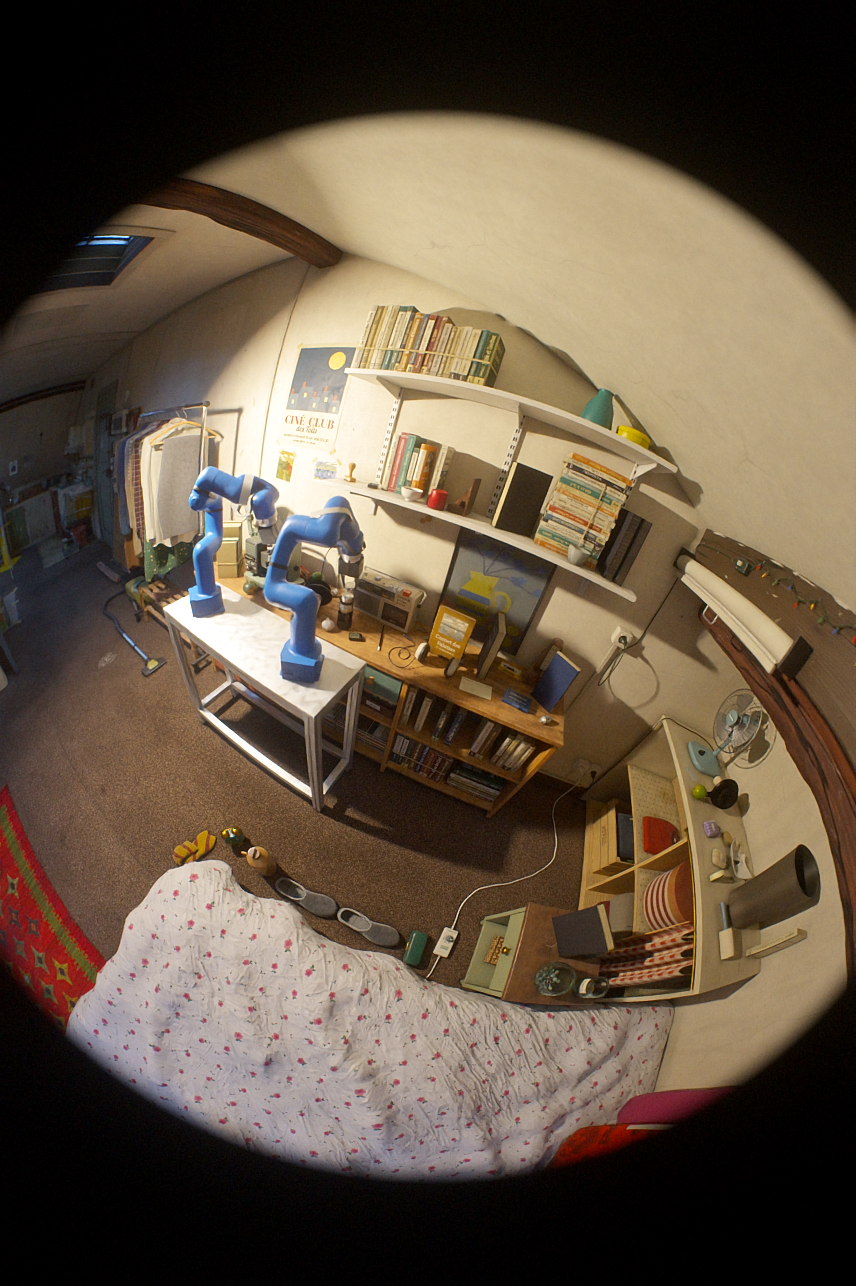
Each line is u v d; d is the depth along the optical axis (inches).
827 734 8.13
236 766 50.62
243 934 20.04
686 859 31.93
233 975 14.96
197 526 53.44
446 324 23.75
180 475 43.28
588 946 20.38
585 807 63.74
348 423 41.34
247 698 59.53
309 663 34.47
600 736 55.82
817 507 7.49
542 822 58.75
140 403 48.00
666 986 16.96
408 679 43.68
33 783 21.33
